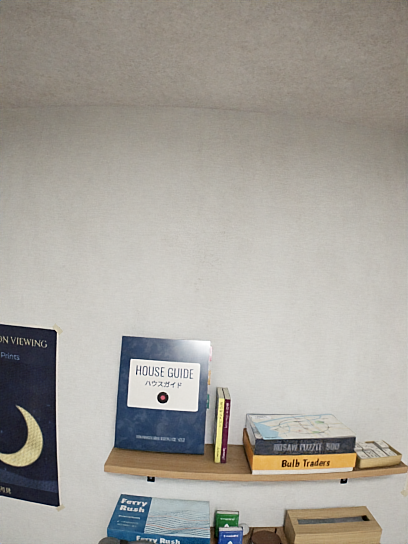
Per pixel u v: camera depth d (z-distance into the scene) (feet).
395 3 1.802
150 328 3.479
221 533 2.934
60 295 3.474
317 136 3.544
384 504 3.468
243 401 3.475
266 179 3.526
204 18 2.175
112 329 3.474
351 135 3.550
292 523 3.106
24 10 2.038
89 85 3.116
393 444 3.485
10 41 2.365
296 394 3.484
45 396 3.445
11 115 3.507
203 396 3.264
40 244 3.482
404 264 3.528
